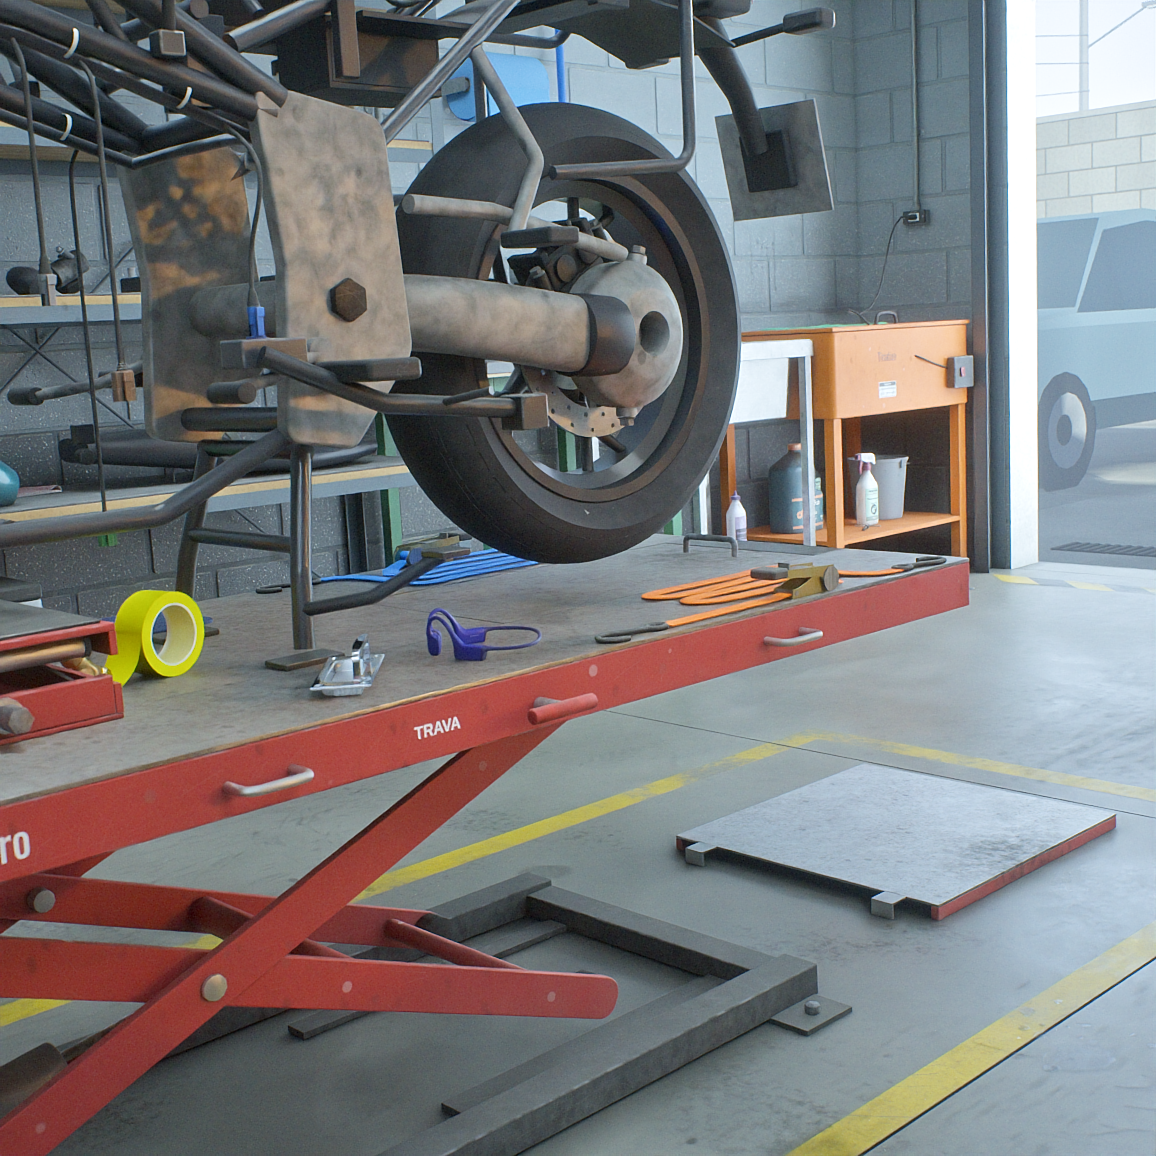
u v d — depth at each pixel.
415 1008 1.825
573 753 3.527
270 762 1.441
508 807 3.148
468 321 1.836
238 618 2.061
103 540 1.879
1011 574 5.602
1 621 1.528
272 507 4.252
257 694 1.601
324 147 1.681
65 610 3.860
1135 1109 1.839
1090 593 5.151
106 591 3.931
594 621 1.905
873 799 2.986
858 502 5.492
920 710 3.746
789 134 2.403
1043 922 2.414
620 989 2.250
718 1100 1.913
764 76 5.534
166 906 2.003
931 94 5.662
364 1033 2.151
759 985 2.120
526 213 1.868
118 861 2.940
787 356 4.938
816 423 5.901
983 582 5.478
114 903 1.952
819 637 1.946
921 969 2.264
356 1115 1.923
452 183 1.950
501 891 2.532
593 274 2.043
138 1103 1.984
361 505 4.408
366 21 1.775
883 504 5.611
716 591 2.053
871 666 4.245
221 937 1.979
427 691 1.573
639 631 1.812
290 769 1.453
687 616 1.886
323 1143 1.860
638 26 2.230
